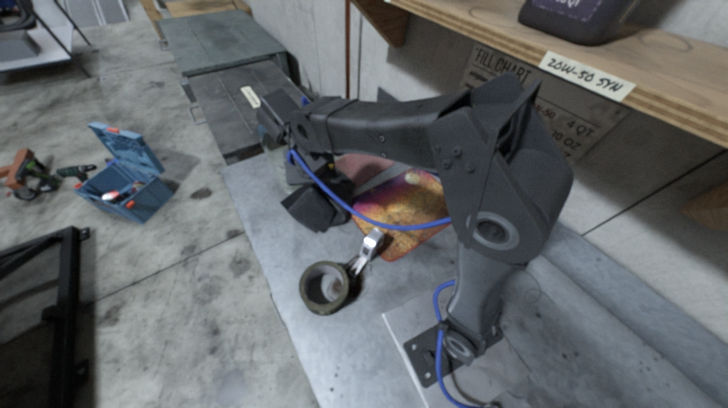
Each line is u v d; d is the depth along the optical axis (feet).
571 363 1.472
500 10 1.096
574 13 0.830
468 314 0.965
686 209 1.073
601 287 1.640
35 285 4.433
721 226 0.972
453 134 0.494
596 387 1.404
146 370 3.721
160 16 9.866
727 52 0.869
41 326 4.036
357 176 2.357
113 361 3.777
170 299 4.361
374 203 2.166
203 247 5.000
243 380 3.685
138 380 3.644
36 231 5.098
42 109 7.725
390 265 1.819
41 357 3.778
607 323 1.619
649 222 1.306
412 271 1.796
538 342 1.536
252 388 3.631
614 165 1.325
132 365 3.754
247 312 4.271
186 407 3.476
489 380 1.370
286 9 3.972
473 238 0.634
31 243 4.717
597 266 1.604
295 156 1.205
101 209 5.487
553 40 0.885
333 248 1.890
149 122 7.495
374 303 1.648
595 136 1.329
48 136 6.945
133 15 13.235
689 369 1.420
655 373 1.455
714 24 0.907
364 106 0.845
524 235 0.519
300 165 1.277
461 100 0.660
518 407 1.337
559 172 0.569
